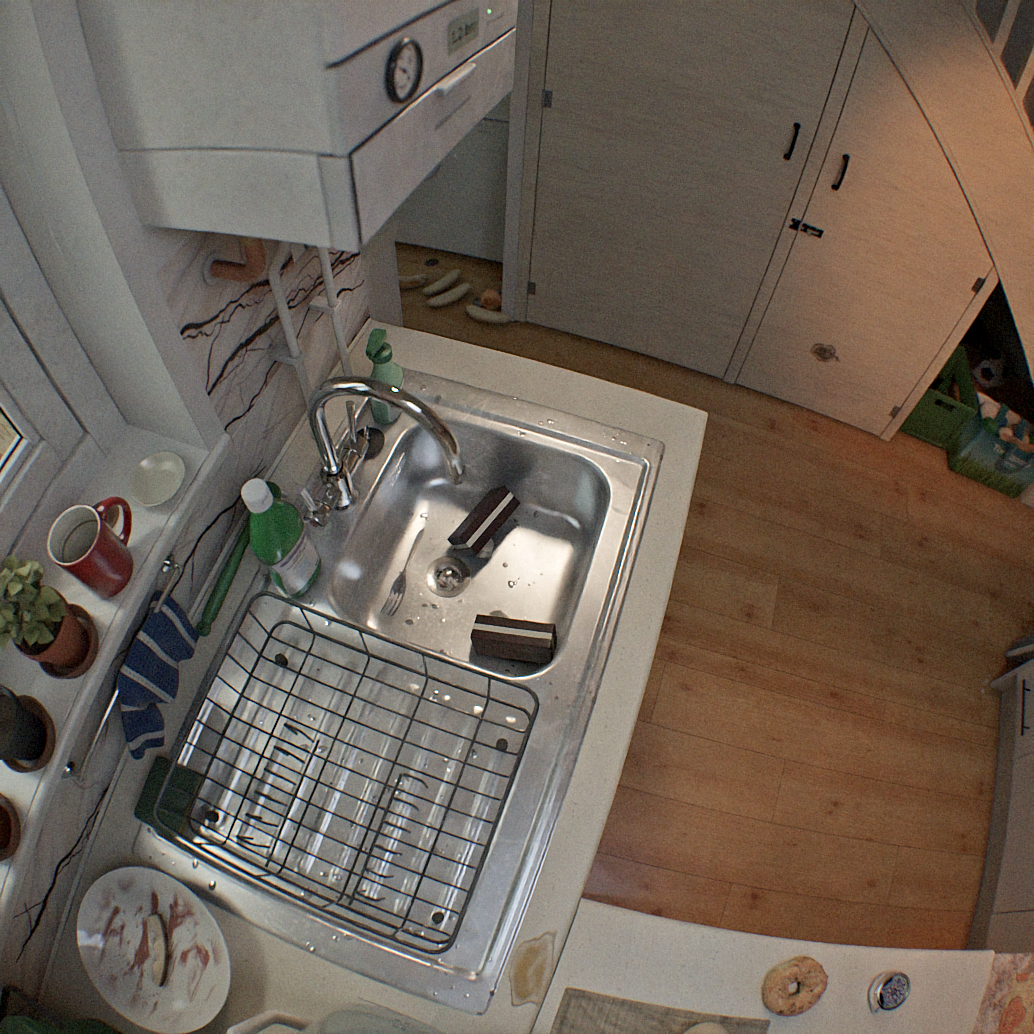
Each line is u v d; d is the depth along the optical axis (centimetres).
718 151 157.5
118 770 70.7
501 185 222.4
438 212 241.7
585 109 159.9
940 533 204.2
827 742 166.0
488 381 106.6
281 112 37.7
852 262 170.1
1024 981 55.5
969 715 169.0
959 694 172.9
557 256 210.9
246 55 33.6
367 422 101.8
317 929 63.6
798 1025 57.7
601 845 151.5
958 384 220.4
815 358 207.3
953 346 176.6
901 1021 55.9
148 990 54.4
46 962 53.5
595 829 72.4
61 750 57.0
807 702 172.3
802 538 200.2
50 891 56.0
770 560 195.6
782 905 142.0
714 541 198.2
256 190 44.7
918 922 135.5
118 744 70.4
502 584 105.7
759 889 144.7
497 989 61.5
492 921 66.4
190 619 82.9
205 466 76.8
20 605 54.7
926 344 181.5
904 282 167.0
